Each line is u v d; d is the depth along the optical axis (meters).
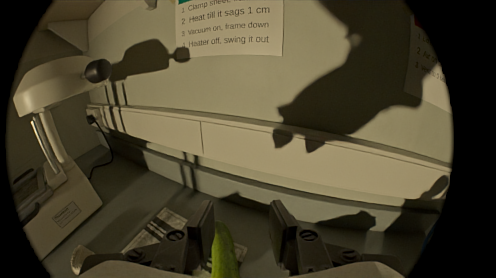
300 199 0.257
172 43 0.238
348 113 0.179
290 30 0.164
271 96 0.219
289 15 0.153
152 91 0.310
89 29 0.313
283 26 0.164
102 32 0.295
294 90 0.201
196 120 0.260
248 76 0.219
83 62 0.132
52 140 0.201
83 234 0.204
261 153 0.236
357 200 0.226
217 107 0.265
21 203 0.098
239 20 0.179
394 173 0.149
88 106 0.466
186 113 0.272
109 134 0.502
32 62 0.197
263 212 0.312
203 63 0.236
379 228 0.204
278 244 0.068
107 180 0.374
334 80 0.170
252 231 0.270
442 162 0.099
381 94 0.143
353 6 0.108
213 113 0.273
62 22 0.213
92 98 0.475
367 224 0.215
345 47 0.142
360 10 0.106
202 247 0.067
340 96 0.175
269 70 0.202
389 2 0.075
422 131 0.120
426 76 0.087
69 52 0.331
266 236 0.258
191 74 0.254
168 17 0.215
